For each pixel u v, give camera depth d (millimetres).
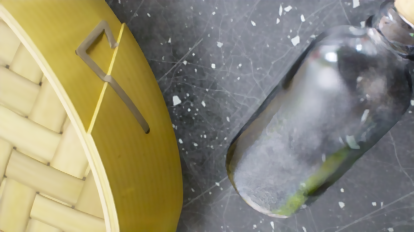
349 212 282
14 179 309
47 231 319
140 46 305
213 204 322
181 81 301
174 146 316
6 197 315
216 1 274
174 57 297
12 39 290
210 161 311
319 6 251
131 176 292
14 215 319
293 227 301
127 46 300
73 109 272
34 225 319
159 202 312
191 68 295
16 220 320
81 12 293
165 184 314
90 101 279
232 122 295
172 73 302
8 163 307
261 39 270
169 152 313
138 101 297
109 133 281
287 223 302
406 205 266
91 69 284
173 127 315
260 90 280
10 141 302
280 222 304
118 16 305
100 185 283
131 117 293
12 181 310
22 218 318
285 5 258
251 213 311
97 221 311
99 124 278
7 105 297
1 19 290
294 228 301
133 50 302
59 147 298
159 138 307
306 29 257
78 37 285
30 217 319
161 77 306
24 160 304
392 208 270
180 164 322
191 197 328
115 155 283
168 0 286
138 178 296
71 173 302
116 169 284
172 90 306
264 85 278
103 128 279
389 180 265
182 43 292
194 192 325
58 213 312
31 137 299
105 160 278
